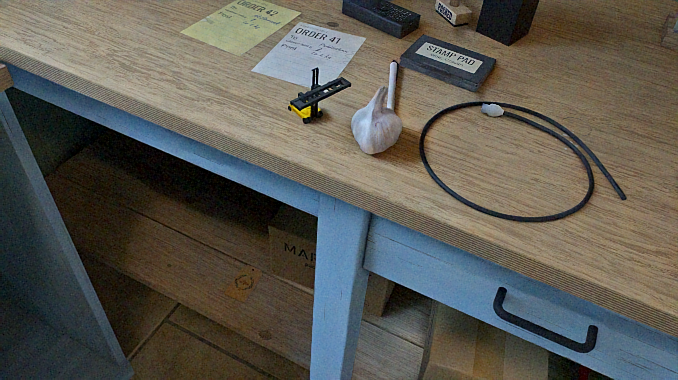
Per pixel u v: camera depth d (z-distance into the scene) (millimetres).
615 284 487
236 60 708
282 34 763
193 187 1387
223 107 635
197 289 1171
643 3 915
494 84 707
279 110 638
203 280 1188
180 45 725
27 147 778
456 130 632
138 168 1423
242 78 680
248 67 698
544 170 592
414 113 651
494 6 763
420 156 595
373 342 1108
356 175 567
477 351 924
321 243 681
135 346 1325
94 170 1408
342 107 650
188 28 757
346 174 567
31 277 1105
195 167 1440
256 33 759
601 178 589
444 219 530
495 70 731
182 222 1302
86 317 1101
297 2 835
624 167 604
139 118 728
